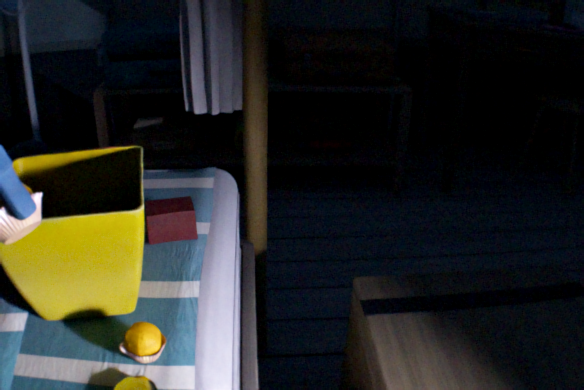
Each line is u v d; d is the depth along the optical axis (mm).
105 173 682
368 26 2340
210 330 607
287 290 1556
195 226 765
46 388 492
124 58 1814
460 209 2037
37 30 2208
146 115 2471
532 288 843
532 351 704
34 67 2291
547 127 2511
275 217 1957
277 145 2198
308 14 2298
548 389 632
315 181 2235
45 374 510
